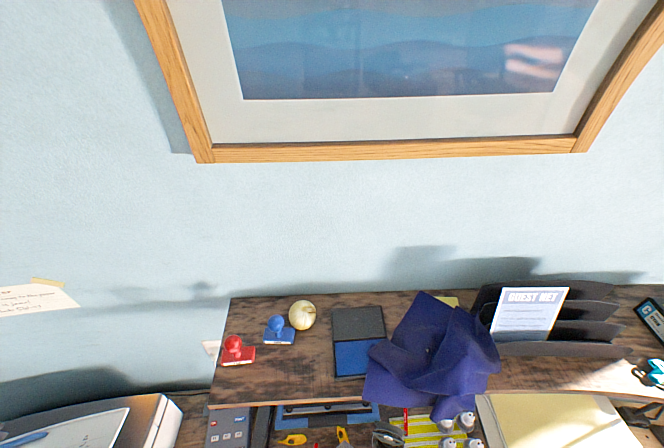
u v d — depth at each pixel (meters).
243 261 0.704
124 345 0.913
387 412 1.044
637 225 0.683
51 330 0.836
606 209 0.649
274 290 0.780
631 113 0.514
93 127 0.488
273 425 1.021
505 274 0.779
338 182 0.573
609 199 0.631
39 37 0.415
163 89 0.455
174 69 0.414
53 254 0.661
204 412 1.026
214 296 0.784
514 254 0.730
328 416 0.965
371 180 0.574
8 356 0.891
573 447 1.019
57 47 0.421
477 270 0.764
